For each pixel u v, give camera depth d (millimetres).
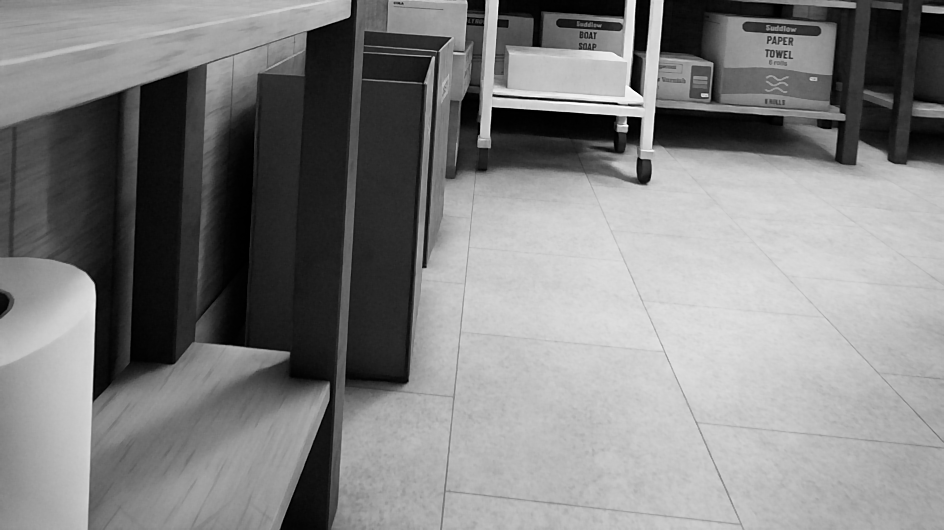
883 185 1896
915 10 2117
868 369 964
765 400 877
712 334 1034
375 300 861
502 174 1777
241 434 536
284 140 852
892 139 2160
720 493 712
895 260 1366
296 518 620
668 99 2153
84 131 568
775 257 1343
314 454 615
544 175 1791
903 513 700
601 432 796
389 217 855
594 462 746
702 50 2345
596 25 2158
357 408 811
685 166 1964
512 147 2055
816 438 809
